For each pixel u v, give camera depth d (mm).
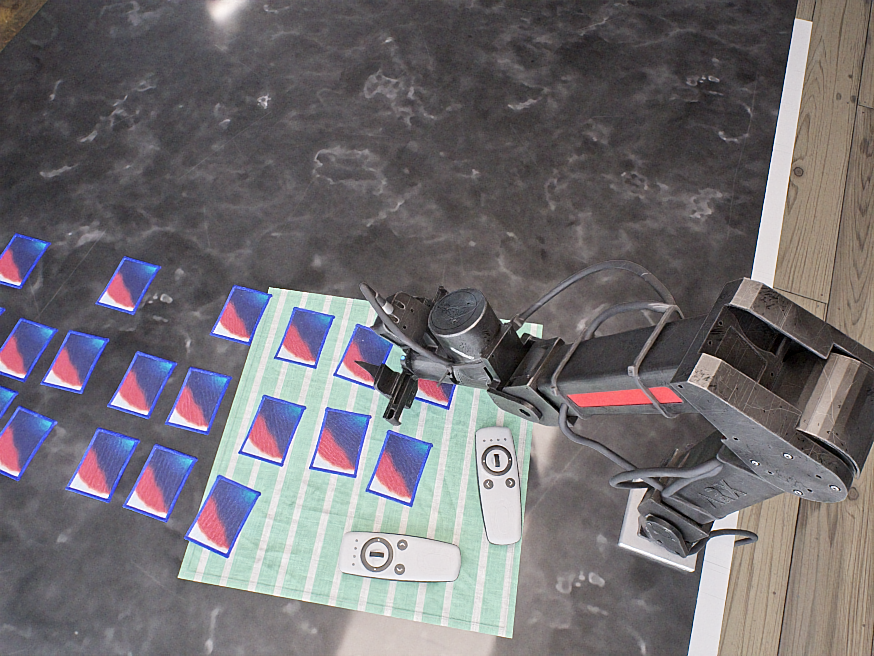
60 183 942
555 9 1089
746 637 1355
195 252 885
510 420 770
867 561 1416
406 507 727
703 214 898
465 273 862
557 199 914
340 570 684
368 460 751
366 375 798
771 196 913
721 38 1052
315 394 789
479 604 681
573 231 889
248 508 728
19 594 694
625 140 960
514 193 920
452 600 683
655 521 593
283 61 1046
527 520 719
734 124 970
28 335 832
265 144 968
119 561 707
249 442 762
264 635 672
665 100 994
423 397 783
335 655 663
